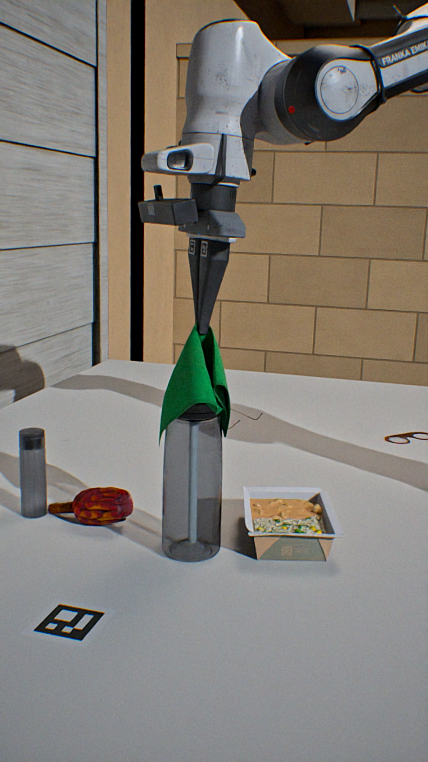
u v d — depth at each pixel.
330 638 0.797
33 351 2.092
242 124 0.845
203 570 0.939
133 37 2.475
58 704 0.678
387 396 1.871
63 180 2.141
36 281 2.056
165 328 3.073
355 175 2.838
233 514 1.115
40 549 0.983
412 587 0.912
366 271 2.906
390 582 0.922
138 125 2.587
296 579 0.923
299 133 0.816
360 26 5.664
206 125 0.836
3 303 1.898
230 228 0.836
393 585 0.915
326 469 1.323
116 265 2.503
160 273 2.951
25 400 1.729
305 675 0.732
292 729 0.655
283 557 0.969
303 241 2.944
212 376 0.959
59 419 1.583
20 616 0.821
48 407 1.675
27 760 0.609
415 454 1.421
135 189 2.611
